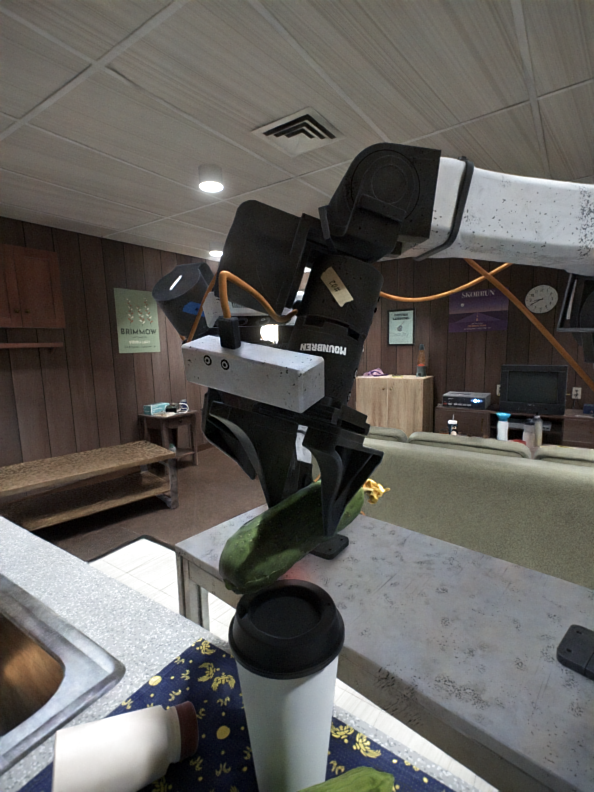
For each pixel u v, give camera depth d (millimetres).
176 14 1224
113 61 1416
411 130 1925
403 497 1794
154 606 568
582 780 334
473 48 1405
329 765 353
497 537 1597
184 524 2842
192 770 353
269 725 297
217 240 3846
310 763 309
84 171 2280
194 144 1995
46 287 3211
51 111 1707
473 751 386
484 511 1612
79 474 2640
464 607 537
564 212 297
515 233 295
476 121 1869
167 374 4298
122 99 1628
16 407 3164
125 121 1784
